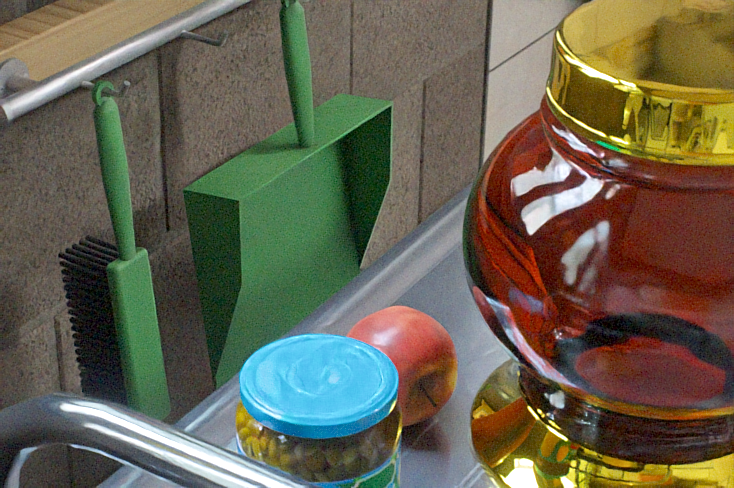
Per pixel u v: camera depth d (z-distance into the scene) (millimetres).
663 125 811
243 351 1455
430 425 1001
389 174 1521
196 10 1286
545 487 927
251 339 1462
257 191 1335
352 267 1583
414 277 1153
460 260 1176
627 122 819
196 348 1574
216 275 1369
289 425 830
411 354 959
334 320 1089
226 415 996
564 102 852
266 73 1539
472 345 1080
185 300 1534
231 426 993
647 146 819
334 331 1083
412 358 959
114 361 1280
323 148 1404
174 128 1440
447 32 1824
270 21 1519
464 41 1867
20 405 786
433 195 1912
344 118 1459
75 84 1181
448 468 965
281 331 1500
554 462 930
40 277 1342
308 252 1515
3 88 1170
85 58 1248
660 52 845
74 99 1312
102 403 758
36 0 1240
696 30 872
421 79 1810
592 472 918
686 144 812
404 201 1856
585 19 883
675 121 808
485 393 1011
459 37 1853
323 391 850
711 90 806
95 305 1263
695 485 910
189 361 1570
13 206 1287
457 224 1211
